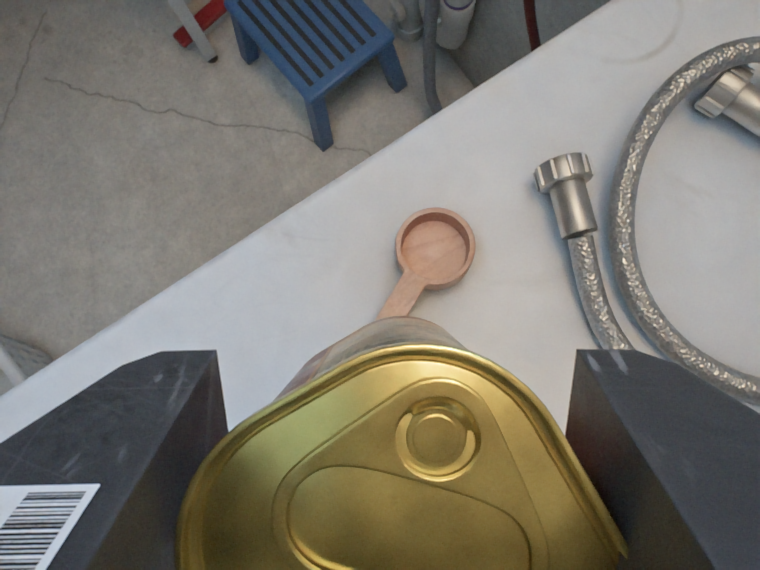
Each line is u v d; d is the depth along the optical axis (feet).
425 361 0.258
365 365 0.259
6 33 5.220
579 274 1.161
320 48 4.123
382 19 4.935
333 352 0.419
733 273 1.192
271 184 4.764
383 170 1.292
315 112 4.251
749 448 0.235
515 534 0.259
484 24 3.953
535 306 1.214
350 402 0.259
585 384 0.301
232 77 4.959
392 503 0.260
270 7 4.212
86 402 0.278
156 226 4.785
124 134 4.952
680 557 0.202
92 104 5.026
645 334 1.186
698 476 0.219
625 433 0.249
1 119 5.075
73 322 4.704
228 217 4.746
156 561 0.241
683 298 1.192
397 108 4.786
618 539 0.248
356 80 4.859
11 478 0.228
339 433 0.254
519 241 1.240
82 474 0.229
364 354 0.249
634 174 1.142
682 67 1.131
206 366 0.306
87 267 4.774
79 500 0.213
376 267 1.256
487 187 1.266
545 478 0.258
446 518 0.259
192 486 0.252
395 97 4.804
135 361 0.315
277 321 1.254
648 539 0.227
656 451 0.233
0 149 5.026
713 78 1.265
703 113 1.239
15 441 0.251
